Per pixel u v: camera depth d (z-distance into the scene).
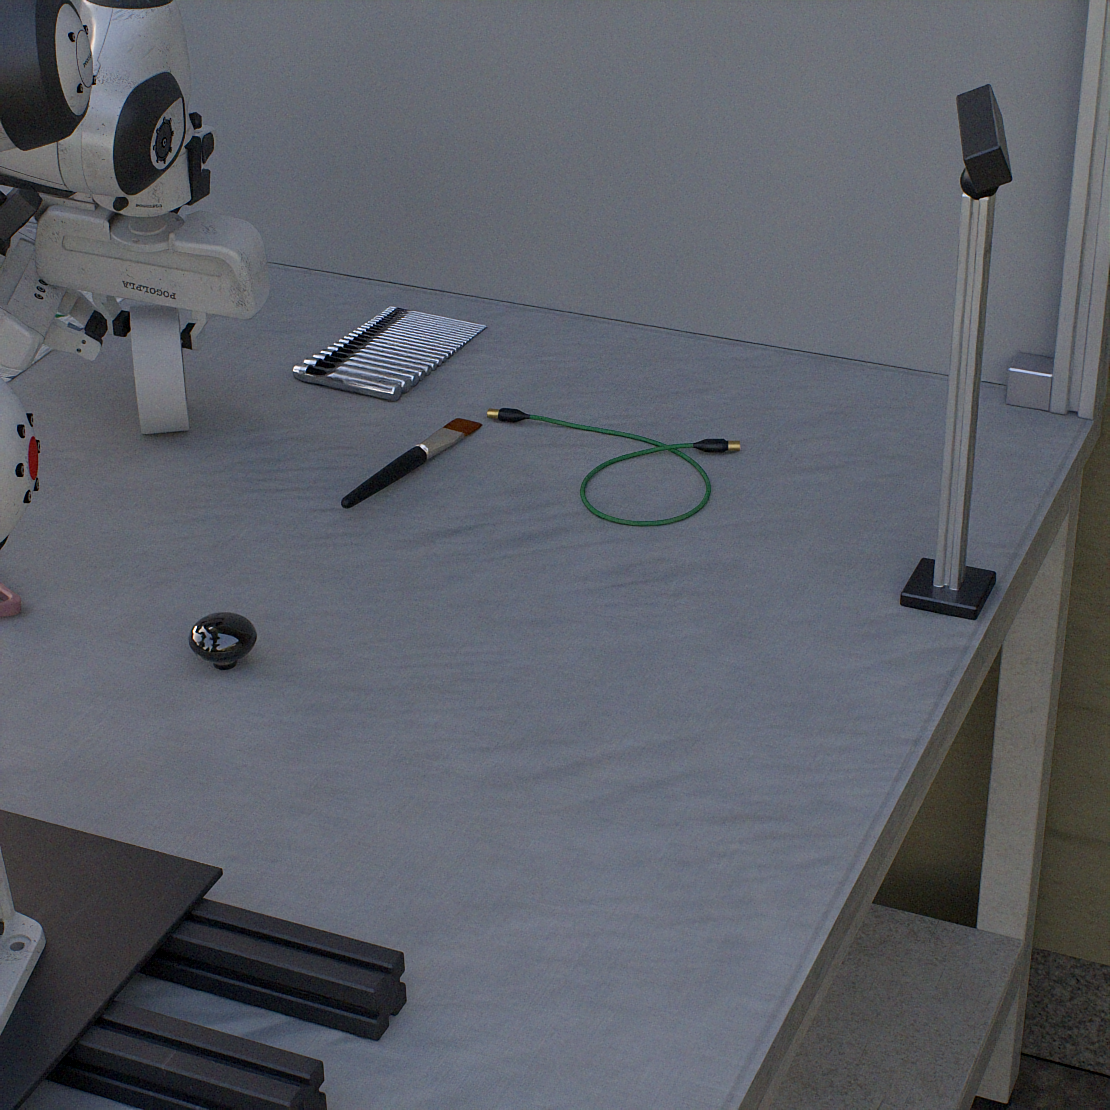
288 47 2.345
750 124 2.192
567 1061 1.456
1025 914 2.411
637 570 1.943
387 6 2.281
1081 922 2.515
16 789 1.701
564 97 2.253
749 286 2.270
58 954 1.476
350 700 1.790
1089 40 1.993
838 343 2.261
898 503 2.030
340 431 2.155
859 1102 2.232
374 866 1.621
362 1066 1.455
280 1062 1.400
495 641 1.856
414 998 1.507
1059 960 2.554
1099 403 2.169
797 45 2.139
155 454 2.123
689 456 2.106
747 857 1.623
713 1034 1.475
